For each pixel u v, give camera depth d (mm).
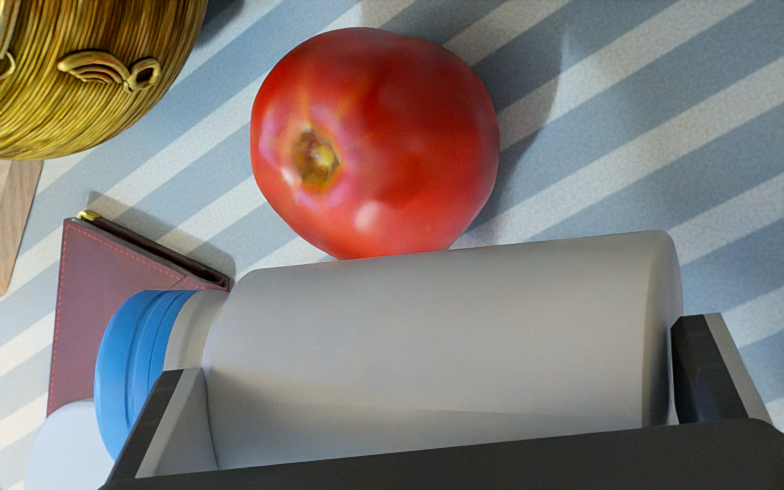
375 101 335
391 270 260
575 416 232
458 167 338
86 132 392
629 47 349
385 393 245
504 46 371
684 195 346
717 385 222
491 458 189
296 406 252
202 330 270
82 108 381
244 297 266
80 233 470
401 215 337
